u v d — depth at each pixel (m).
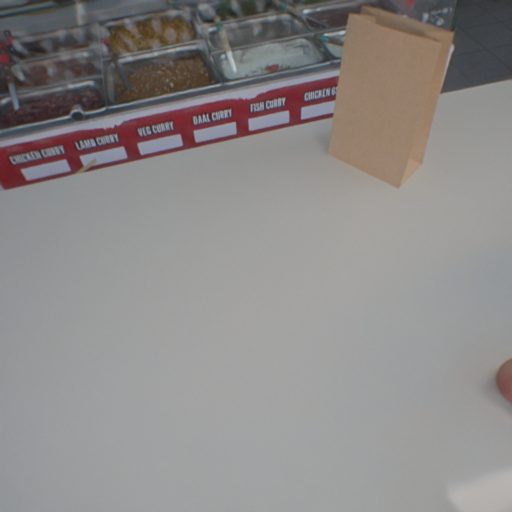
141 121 1.253
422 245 0.932
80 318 0.868
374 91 0.933
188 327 0.844
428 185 1.037
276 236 0.968
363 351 0.796
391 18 0.875
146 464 0.699
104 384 0.783
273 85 1.282
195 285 0.901
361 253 0.928
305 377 0.772
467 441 0.694
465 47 2.974
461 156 1.092
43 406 0.764
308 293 0.876
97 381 0.787
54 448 0.720
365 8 0.887
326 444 0.703
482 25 3.143
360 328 0.824
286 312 0.852
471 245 0.926
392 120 0.947
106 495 0.674
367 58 0.899
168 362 0.802
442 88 2.701
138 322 0.856
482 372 0.760
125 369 0.798
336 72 1.306
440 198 1.011
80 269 0.942
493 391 0.740
